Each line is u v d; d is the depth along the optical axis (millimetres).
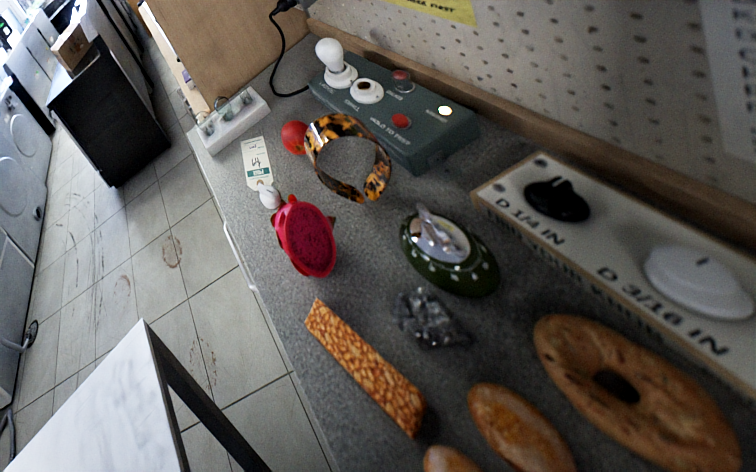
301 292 455
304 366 402
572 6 291
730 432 218
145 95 2175
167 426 440
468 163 418
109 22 2561
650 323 257
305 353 410
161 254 1606
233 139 730
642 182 305
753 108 227
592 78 308
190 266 1450
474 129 423
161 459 421
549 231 321
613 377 265
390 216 439
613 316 282
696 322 244
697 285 240
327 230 455
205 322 1248
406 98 486
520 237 341
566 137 348
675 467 224
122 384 522
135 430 465
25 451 566
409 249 387
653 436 231
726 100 237
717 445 216
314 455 841
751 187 251
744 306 233
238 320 1172
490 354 314
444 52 456
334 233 473
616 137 317
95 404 532
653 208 289
